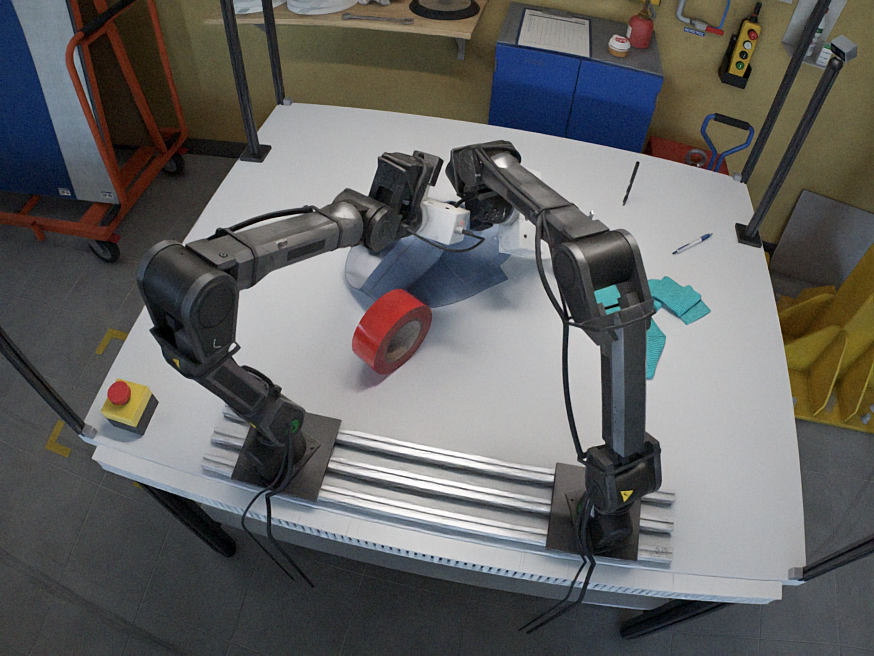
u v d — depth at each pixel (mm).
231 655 1377
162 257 481
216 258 496
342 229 639
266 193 1218
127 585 1463
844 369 1861
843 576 1492
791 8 1440
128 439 869
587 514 691
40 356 1918
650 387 955
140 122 2138
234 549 1547
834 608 1433
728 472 861
